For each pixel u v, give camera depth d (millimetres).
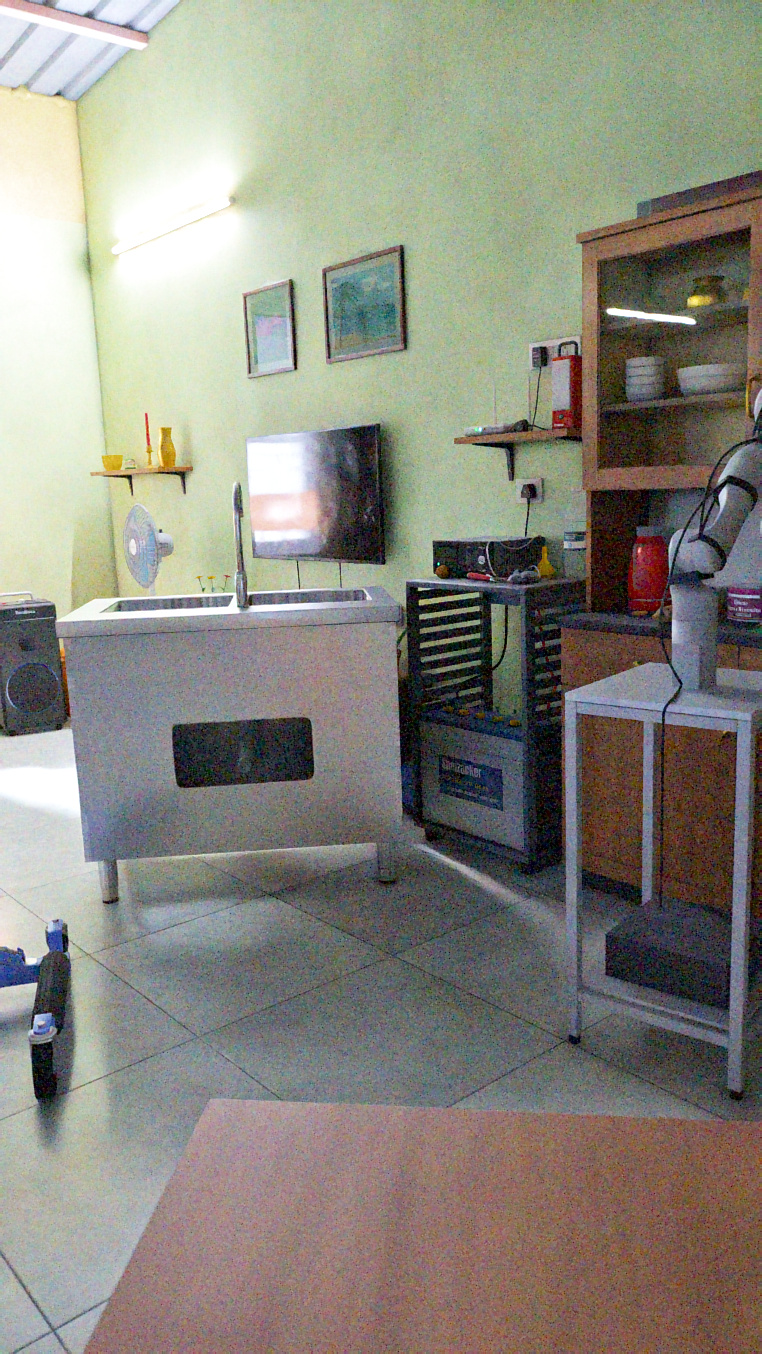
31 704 5505
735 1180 668
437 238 3760
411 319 3927
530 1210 647
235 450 4994
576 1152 701
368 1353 545
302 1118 751
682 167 2978
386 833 3204
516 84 3385
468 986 2594
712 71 2866
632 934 2281
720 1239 617
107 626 2976
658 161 3034
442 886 3241
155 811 3122
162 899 3223
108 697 3045
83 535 6029
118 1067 2288
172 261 5175
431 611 3584
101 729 3061
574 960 2269
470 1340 551
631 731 2910
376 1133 730
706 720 1984
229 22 4519
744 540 2988
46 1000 2347
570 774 2194
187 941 2915
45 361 5765
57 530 5925
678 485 2780
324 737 3129
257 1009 2520
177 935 2957
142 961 2801
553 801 3307
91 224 5768
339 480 4301
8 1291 1654
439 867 3401
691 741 2762
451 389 3821
